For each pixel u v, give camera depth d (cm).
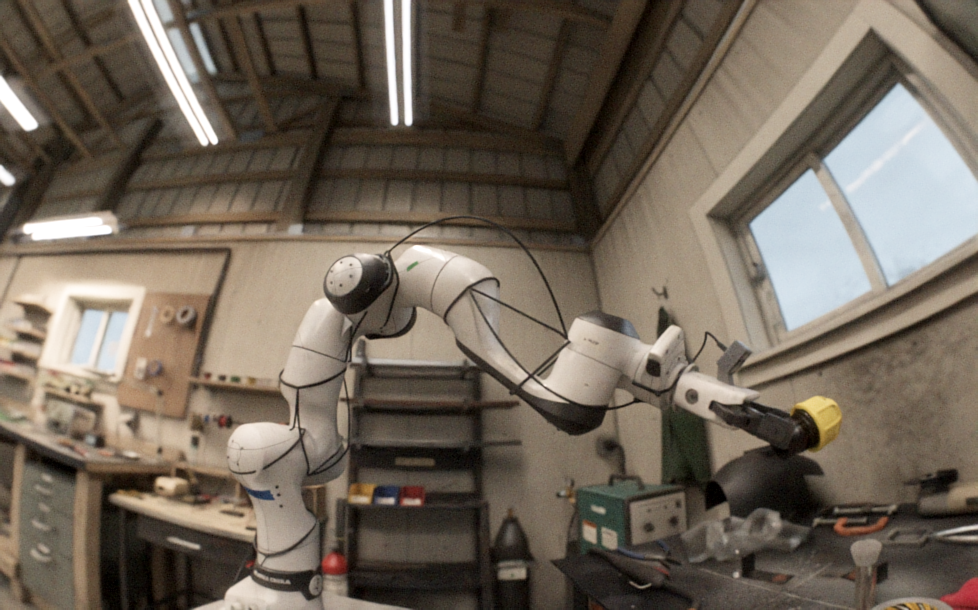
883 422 49.2
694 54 139.0
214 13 154.0
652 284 165.4
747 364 96.9
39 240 201.7
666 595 42.6
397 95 210.0
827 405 28.1
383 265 55.0
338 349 57.6
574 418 43.6
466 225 260.9
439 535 156.0
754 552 42.8
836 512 49.0
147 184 241.5
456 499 158.7
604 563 64.4
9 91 105.7
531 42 241.2
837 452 61.0
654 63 174.8
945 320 36.1
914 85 39.6
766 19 76.1
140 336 170.6
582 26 216.2
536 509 167.0
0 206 181.6
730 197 111.4
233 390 171.6
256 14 252.2
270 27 268.8
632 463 169.4
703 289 127.2
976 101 21.5
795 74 71.7
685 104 129.1
